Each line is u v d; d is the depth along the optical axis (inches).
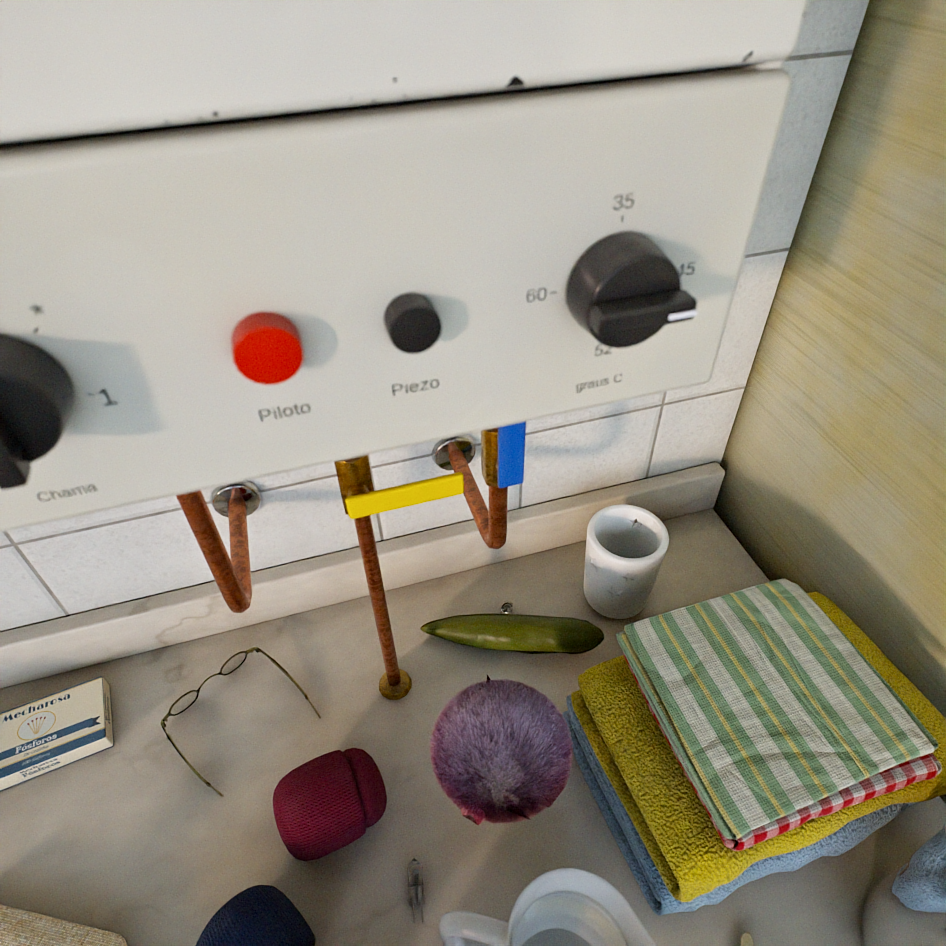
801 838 17.38
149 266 8.30
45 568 22.73
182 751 22.97
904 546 21.36
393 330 9.41
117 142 7.49
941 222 17.83
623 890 19.64
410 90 7.97
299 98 7.68
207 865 20.36
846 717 17.99
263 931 17.10
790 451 25.67
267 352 9.06
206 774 22.38
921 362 19.33
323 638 26.15
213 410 9.91
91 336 8.66
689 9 8.28
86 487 10.15
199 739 23.27
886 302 20.04
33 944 18.41
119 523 22.39
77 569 23.17
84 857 20.60
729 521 30.80
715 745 17.51
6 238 7.64
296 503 24.13
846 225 20.84
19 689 24.82
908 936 16.56
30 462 8.75
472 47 7.85
